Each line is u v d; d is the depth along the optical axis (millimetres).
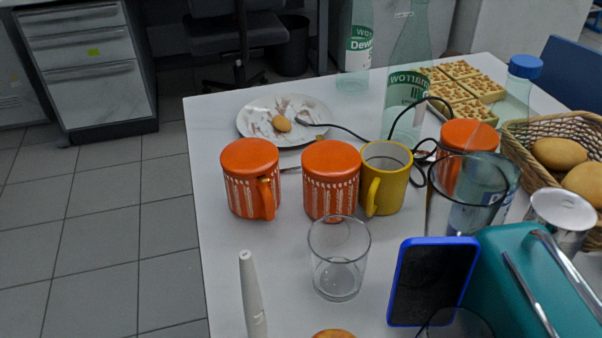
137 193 1829
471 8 2318
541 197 551
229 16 2113
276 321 546
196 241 1615
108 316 1379
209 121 906
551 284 398
